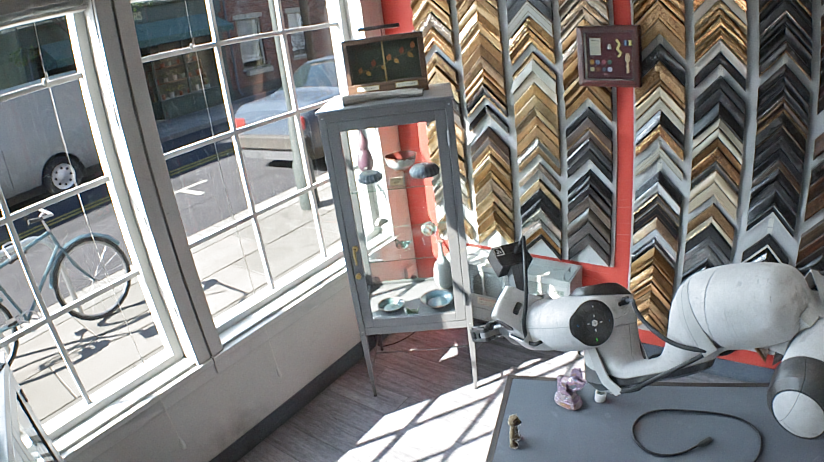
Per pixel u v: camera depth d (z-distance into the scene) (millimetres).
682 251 2277
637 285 2467
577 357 2742
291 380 2553
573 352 2789
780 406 453
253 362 2335
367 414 2544
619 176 2343
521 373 2692
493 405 2494
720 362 2354
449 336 3102
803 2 1550
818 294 505
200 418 2109
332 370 2796
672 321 636
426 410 2524
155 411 1903
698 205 2131
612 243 2482
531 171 2574
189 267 1981
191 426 2071
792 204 1872
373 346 3074
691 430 1105
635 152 2216
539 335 811
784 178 1857
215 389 2166
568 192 2500
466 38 2479
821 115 1688
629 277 2494
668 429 1126
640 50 1982
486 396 2563
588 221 2515
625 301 775
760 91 1794
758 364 2234
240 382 2281
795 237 1925
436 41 2583
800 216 1882
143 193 1775
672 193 2189
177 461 2018
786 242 1958
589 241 2530
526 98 2429
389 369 2872
